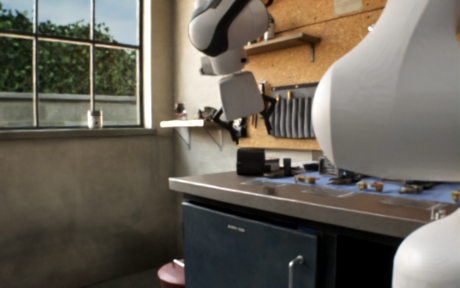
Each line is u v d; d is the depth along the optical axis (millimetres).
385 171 268
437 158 241
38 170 2140
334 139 272
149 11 2628
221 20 627
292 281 859
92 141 2376
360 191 942
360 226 720
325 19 1698
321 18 1715
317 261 853
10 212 2032
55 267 2226
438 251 249
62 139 2236
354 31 1588
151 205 2711
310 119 1784
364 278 1033
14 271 2051
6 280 2019
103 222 2451
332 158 288
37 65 2211
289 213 860
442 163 242
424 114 233
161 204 2771
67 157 2264
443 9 240
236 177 1265
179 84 2721
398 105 240
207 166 2517
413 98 236
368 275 1050
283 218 950
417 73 237
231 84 833
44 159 2163
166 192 2798
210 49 677
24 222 2089
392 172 267
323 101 276
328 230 845
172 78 2788
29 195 2107
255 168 1285
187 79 2640
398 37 250
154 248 2741
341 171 1245
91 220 2390
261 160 1279
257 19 706
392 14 265
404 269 270
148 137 2670
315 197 878
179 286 1442
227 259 1098
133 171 2597
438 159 241
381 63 252
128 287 2362
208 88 2461
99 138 2409
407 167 256
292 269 857
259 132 2077
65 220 2267
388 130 245
